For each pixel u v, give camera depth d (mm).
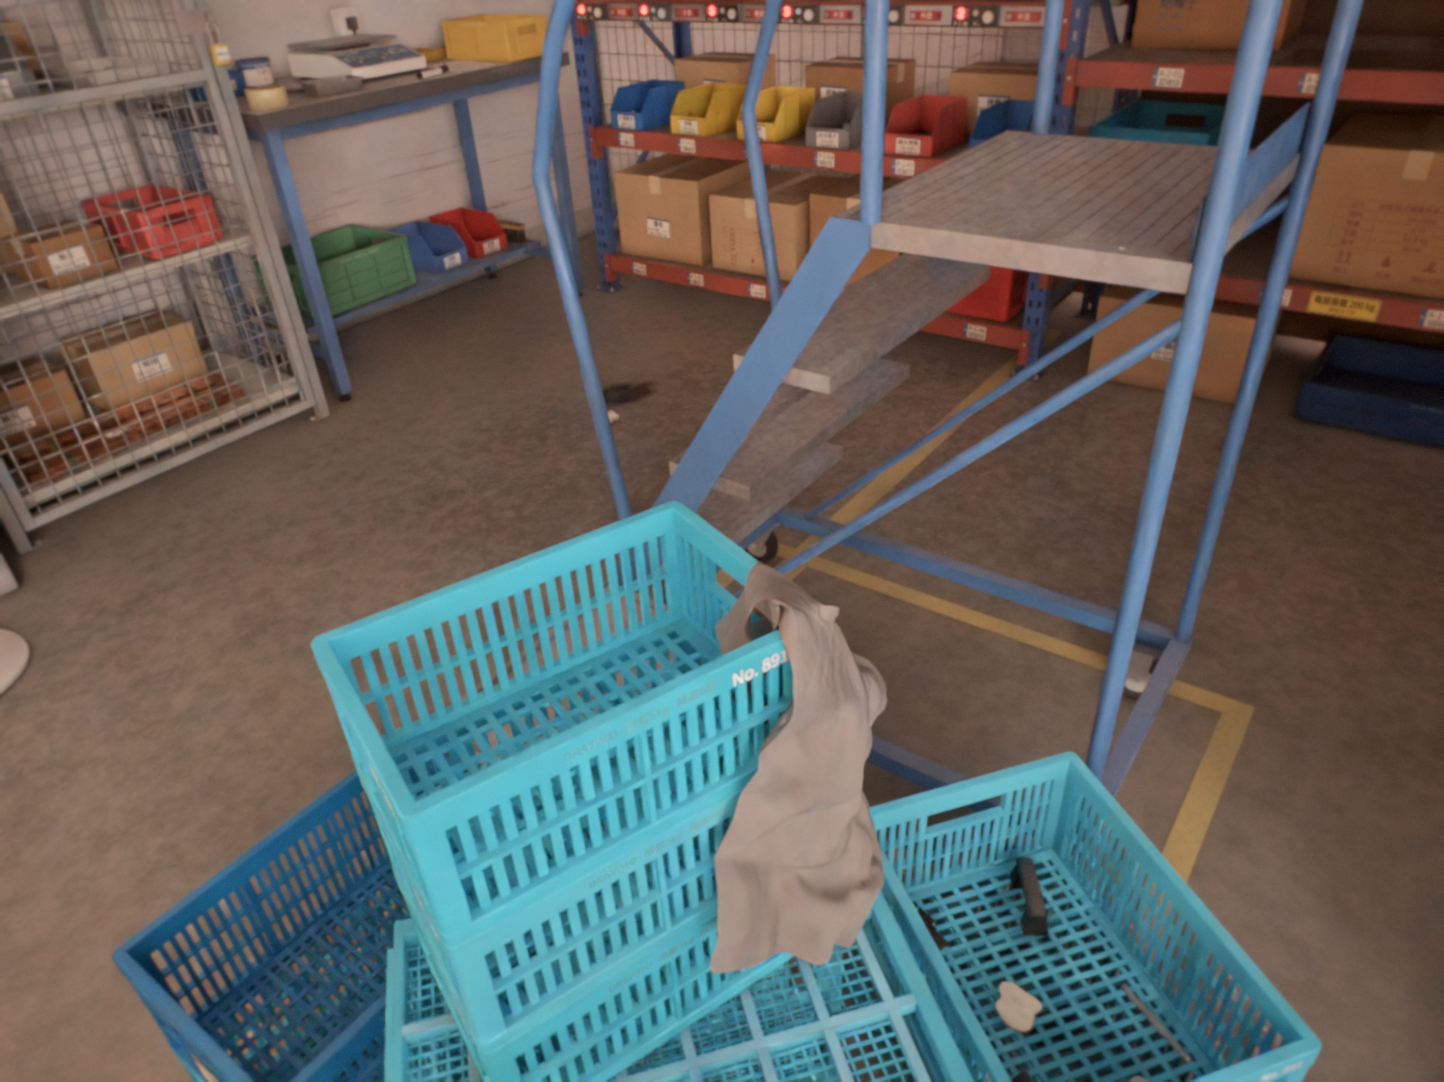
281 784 1727
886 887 1085
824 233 1139
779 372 1276
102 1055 1326
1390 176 2271
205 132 2839
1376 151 2265
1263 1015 957
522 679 786
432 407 3019
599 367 3211
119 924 1500
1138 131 2509
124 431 2634
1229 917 1410
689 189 3461
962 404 2841
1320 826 1534
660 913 718
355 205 3531
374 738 590
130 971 1032
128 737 1849
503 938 622
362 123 3462
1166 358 2795
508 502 2509
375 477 2659
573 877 635
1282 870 1471
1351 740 1680
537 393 3065
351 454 2781
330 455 2783
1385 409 2522
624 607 1547
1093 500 2369
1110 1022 1100
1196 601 1631
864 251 1119
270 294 2756
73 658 2061
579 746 585
